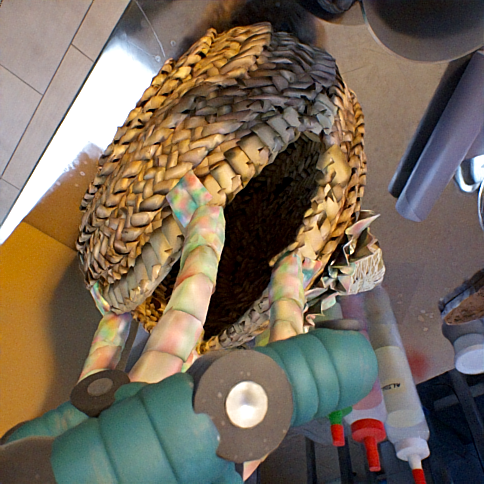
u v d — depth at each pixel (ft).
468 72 1.157
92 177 1.541
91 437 0.183
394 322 2.005
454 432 7.288
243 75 0.694
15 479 0.165
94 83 1.305
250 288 1.159
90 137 1.432
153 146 0.675
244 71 0.692
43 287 1.592
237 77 0.681
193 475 0.187
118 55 1.245
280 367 0.212
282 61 0.733
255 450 0.197
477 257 1.701
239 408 0.198
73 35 3.854
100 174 0.789
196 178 0.623
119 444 0.181
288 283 0.643
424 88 1.261
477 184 1.473
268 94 0.671
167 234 0.640
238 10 1.148
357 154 0.765
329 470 10.309
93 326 1.648
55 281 1.644
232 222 1.420
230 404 0.197
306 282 0.746
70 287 1.677
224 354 0.205
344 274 0.774
